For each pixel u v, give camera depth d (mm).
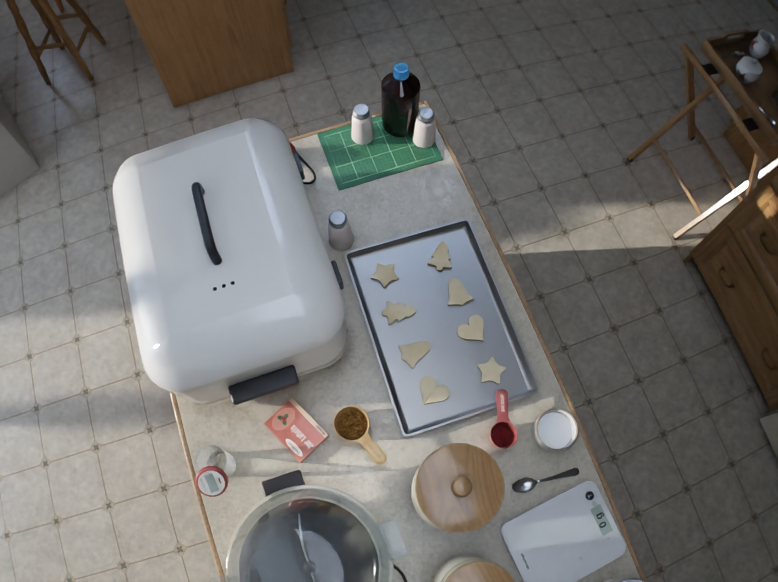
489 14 2824
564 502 1076
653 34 2810
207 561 1867
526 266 2287
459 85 2632
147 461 1992
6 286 2243
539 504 1092
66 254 2299
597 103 2609
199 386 956
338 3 2846
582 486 1087
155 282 954
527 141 2515
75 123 2562
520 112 2577
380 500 1096
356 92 2611
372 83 2632
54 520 1899
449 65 2680
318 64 2678
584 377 2120
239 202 1010
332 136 1406
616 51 2748
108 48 2748
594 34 2790
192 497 1948
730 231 1902
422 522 1080
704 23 2868
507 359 1201
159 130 2535
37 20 2860
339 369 1193
